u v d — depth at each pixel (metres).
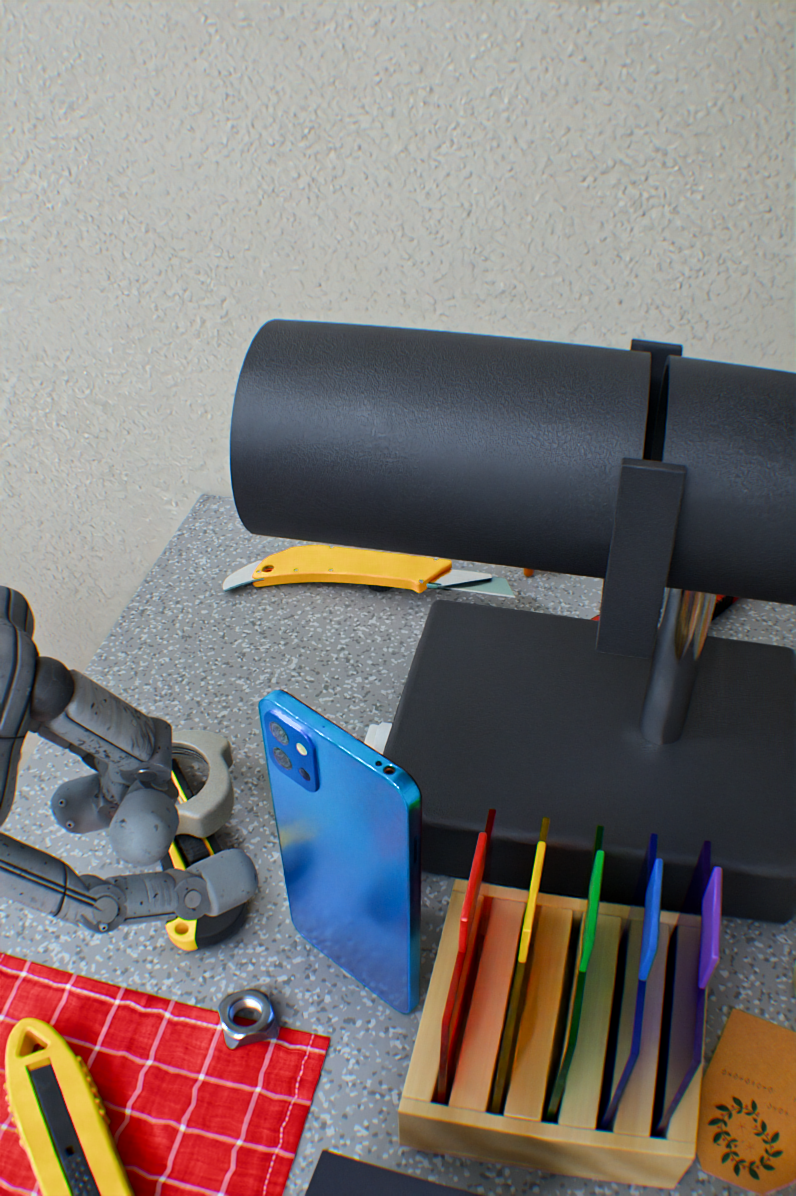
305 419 0.406
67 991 0.456
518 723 0.529
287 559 0.698
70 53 0.586
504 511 0.401
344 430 0.403
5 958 0.469
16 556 0.899
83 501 0.837
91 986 0.459
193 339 0.713
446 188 0.601
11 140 0.635
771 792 0.487
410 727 0.528
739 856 0.458
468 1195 0.311
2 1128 0.400
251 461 0.415
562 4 0.509
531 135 0.566
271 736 0.387
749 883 0.458
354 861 0.397
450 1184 0.385
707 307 0.610
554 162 0.574
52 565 0.895
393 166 0.599
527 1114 0.371
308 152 0.604
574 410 0.387
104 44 0.578
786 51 0.492
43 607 0.934
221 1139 0.401
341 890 0.421
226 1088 0.420
